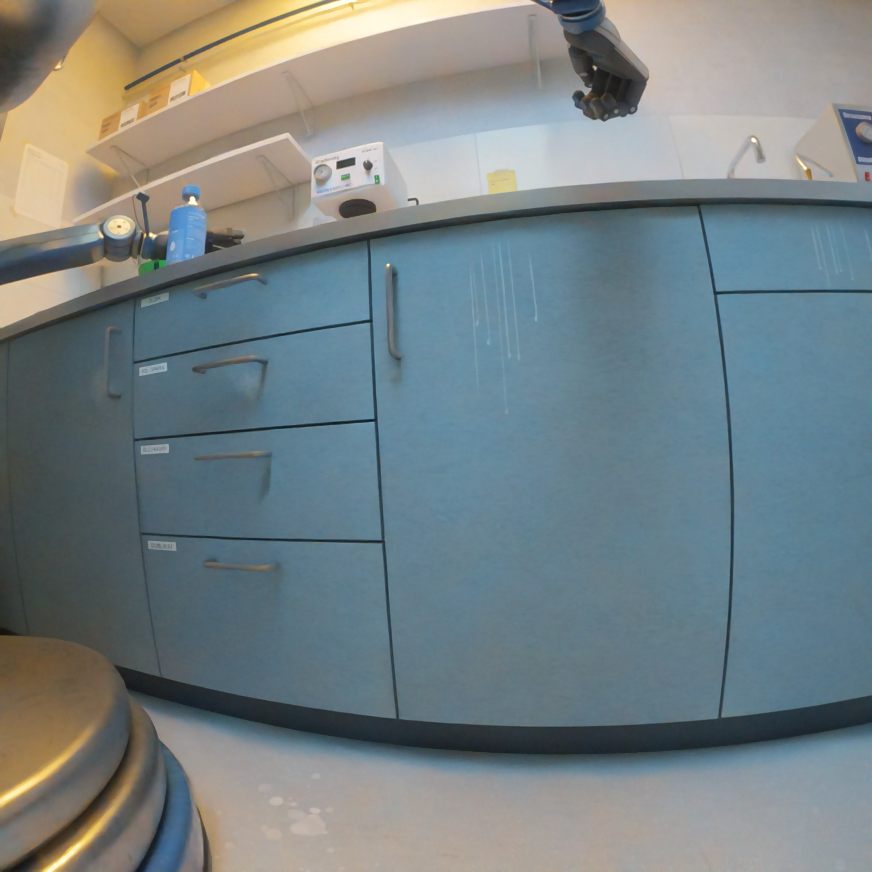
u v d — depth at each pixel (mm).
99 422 817
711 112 1090
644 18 1124
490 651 637
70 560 846
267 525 720
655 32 1118
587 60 548
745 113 1064
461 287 648
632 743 646
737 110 1069
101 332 819
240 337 733
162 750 514
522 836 499
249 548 729
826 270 521
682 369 577
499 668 634
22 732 309
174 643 774
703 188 549
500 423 635
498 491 636
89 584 831
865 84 947
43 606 878
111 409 808
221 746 717
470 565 645
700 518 571
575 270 610
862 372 510
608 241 598
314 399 700
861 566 508
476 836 507
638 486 592
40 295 1341
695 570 571
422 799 592
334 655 694
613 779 589
